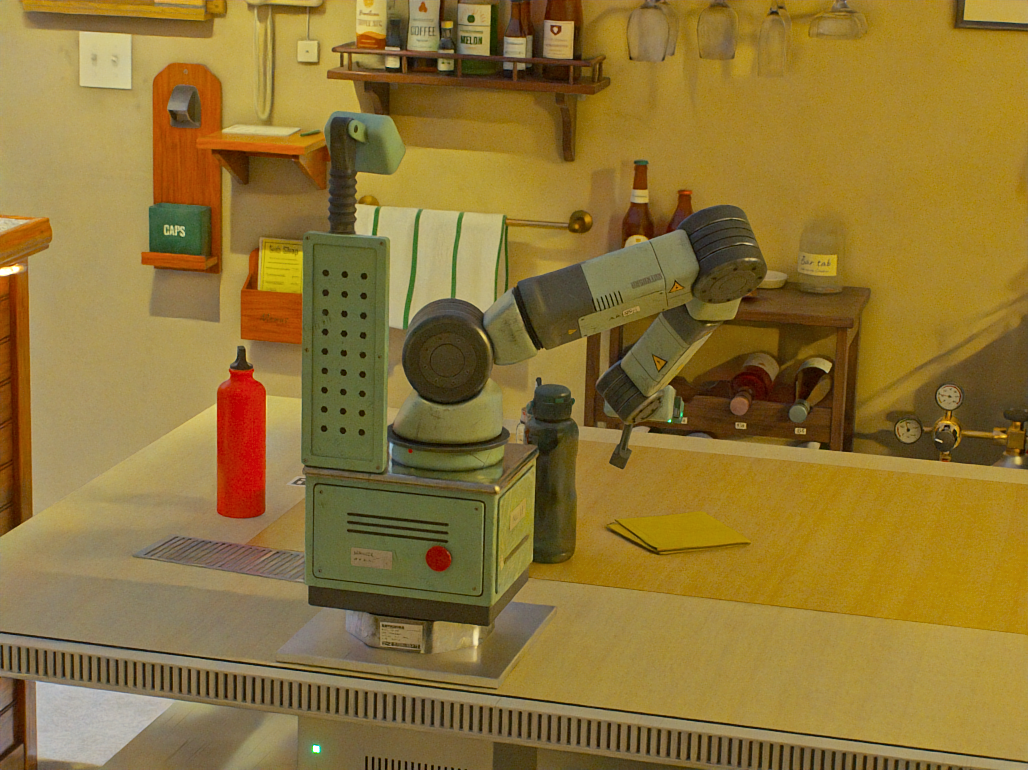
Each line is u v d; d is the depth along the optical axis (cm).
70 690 503.6
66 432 543.3
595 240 504.3
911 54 480.4
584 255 505.6
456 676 311.7
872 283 492.5
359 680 313.4
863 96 484.5
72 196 530.0
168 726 424.2
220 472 377.1
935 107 481.6
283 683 313.8
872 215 489.4
